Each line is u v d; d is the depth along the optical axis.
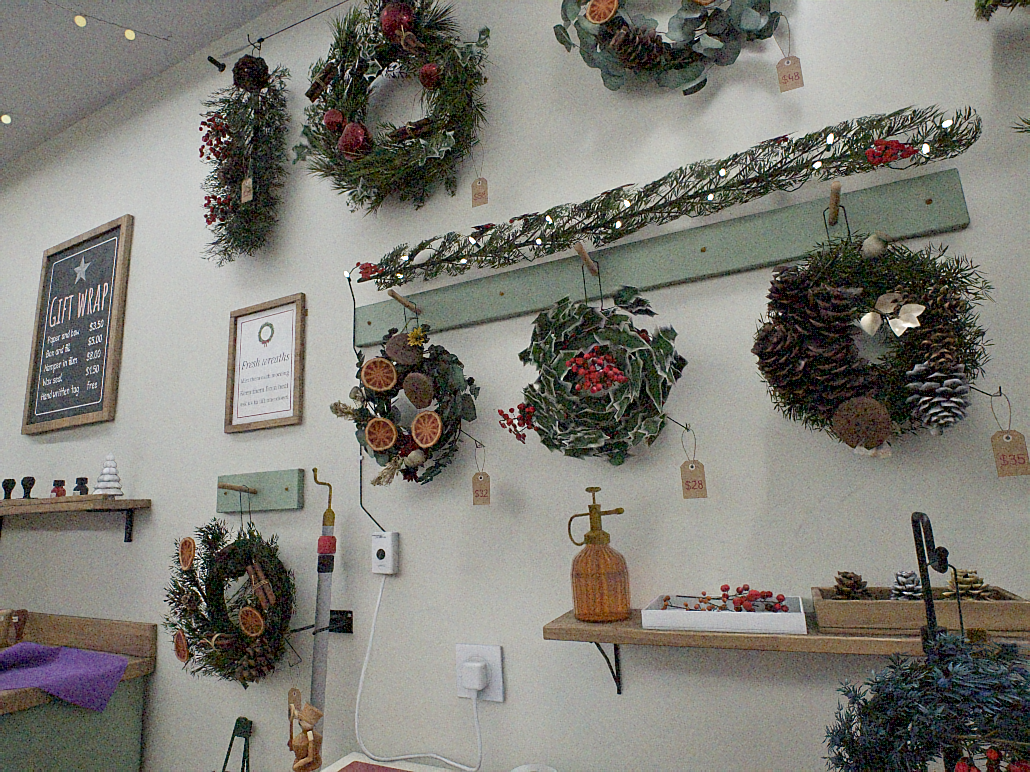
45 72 1.585
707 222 0.866
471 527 0.956
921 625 0.580
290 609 1.041
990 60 0.734
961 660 0.455
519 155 1.034
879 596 0.674
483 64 1.025
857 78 0.804
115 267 1.534
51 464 1.542
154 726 1.209
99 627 1.309
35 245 1.787
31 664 1.162
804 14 0.851
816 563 0.733
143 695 1.239
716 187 0.826
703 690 0.766
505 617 0.904
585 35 0.893
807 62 0.838
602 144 0.964
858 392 0.676
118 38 1.491
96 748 1.114
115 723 1.153
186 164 1.487
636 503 0.845
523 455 0.936
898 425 0.691
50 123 1.794
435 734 0.924
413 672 0.959
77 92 1.671
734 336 0.822
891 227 0.740
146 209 1.535
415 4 1.132
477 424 0.982
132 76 1.627
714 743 0.749
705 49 0.828
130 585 1.315
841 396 0.682
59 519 1.484
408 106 1.173
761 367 0.720
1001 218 0.703
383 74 1.220
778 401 0.784
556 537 0.889
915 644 0.568
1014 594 0.583
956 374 0.627
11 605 1.525
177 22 1.456
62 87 1.647
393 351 0.938
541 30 1.058
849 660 0.700
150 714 1.220
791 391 0.714
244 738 1.095
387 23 1.047
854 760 0.483
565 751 0.831
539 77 1.042
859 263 0.673
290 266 1.248
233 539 1.191
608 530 0.856
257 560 1.051
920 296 0.682
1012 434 0.626
